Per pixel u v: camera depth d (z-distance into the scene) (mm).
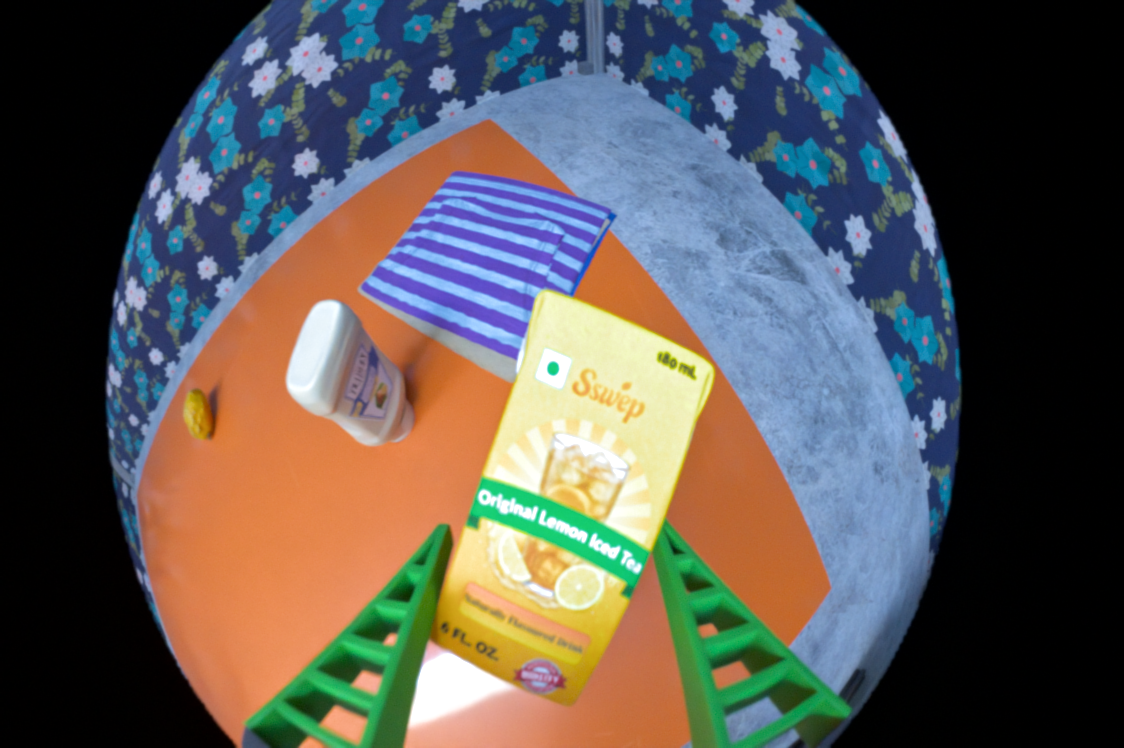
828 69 136
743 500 270
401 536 293
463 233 395
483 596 89
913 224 133
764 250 366
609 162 441
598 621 84
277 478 325
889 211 182
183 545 297
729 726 189
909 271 183
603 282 364
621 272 367
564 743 211
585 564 86
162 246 259
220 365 408
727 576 249
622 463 88
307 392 189
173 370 445
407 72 423
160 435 391
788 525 253
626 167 435
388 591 82
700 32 306
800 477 268
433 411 333
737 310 338
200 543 299
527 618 86
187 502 325
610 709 221
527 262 367
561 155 455
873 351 297
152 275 264
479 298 357
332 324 203
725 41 280
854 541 226
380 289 379
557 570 87
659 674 227
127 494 288
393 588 83
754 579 243
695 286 354
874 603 182
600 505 87
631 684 227
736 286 349
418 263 386
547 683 83
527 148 470
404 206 451
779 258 360
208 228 354
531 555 88
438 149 500
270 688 224
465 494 302
